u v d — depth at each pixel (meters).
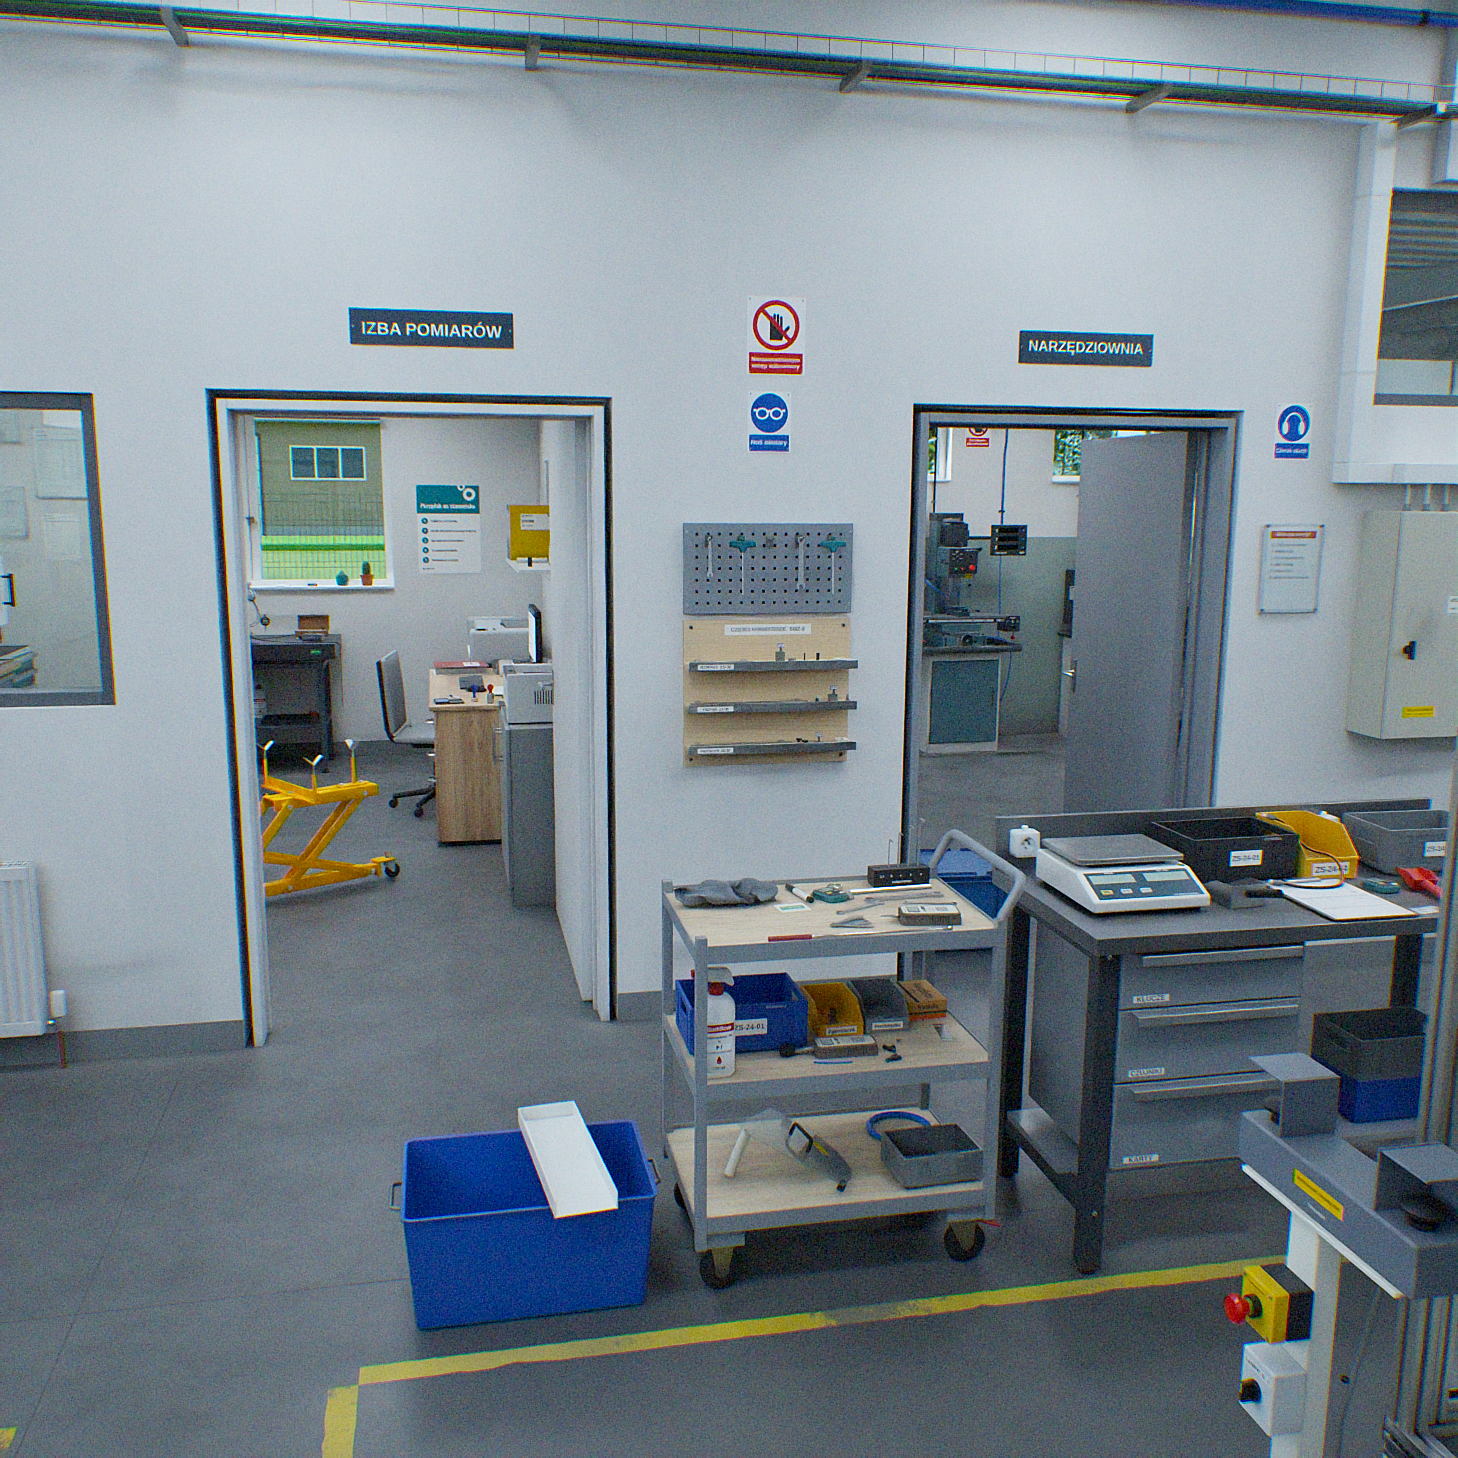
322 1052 4.531
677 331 4.450
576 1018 4.839
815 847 4.866
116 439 4.158
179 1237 3.408
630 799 4.693
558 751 5.678
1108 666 5.896
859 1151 3.454
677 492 4.542
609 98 4.282
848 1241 3.412
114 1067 4.402
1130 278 4.740
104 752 4.308
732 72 4.345
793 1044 3.273
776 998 3.457
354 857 6.926
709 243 4.423
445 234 4.251
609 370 4.427
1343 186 4.845
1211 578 5.048
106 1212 3.523
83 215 4.033
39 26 3.925
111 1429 2.712
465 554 9.494
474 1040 4.639
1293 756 5.208
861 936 3.069
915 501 4.751
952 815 7.921
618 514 4.514
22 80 3.940
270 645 8.691
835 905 3.338
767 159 4.414
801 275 4.502
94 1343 2.984
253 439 9.177
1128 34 4.589
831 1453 2.660
